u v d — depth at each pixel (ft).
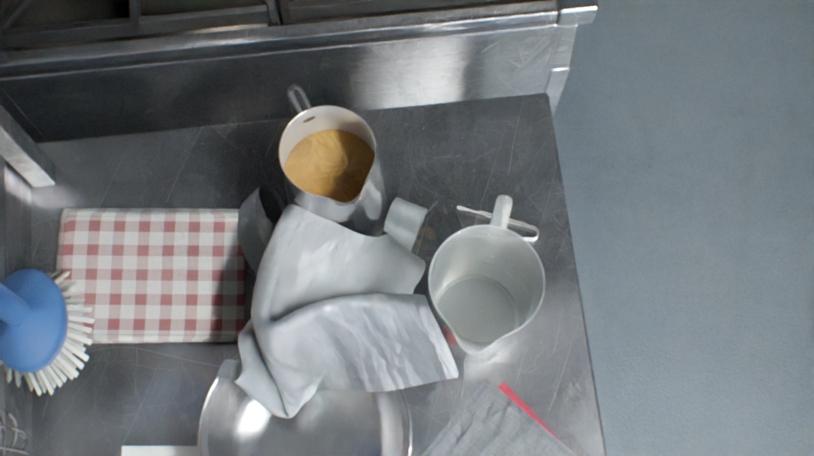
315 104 5.332
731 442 7.042
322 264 4.101
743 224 7.493
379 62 4.954
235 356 4.023
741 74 7.837
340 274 4.141
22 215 4.368
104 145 4.578
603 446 4.220
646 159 7.632
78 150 4.570
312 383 4.062
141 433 4.217
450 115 4.634
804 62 7.871
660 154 7.644
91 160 4.557
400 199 4.461
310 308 3.886
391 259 4.218
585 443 4.221
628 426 7.067
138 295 4.339
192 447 4.199
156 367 4.295
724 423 7.078
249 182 4.534
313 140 4.185
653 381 7.158
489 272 4.426
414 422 4.239
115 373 4.287
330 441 4.200
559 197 4.526
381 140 4.596
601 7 7.991
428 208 4.506
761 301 7.328
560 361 4.317
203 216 4.445
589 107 7.748
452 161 4.570
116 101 5.041
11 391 4.027
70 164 4.551
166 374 4.287
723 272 7.387
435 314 4.371
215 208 4.498
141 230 4.422
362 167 4.154
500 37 4.845
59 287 3.835
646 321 7.279
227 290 4.351
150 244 4.404
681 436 7.051
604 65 7.849
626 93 7.784
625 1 8.008
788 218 7.509
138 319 4.310
